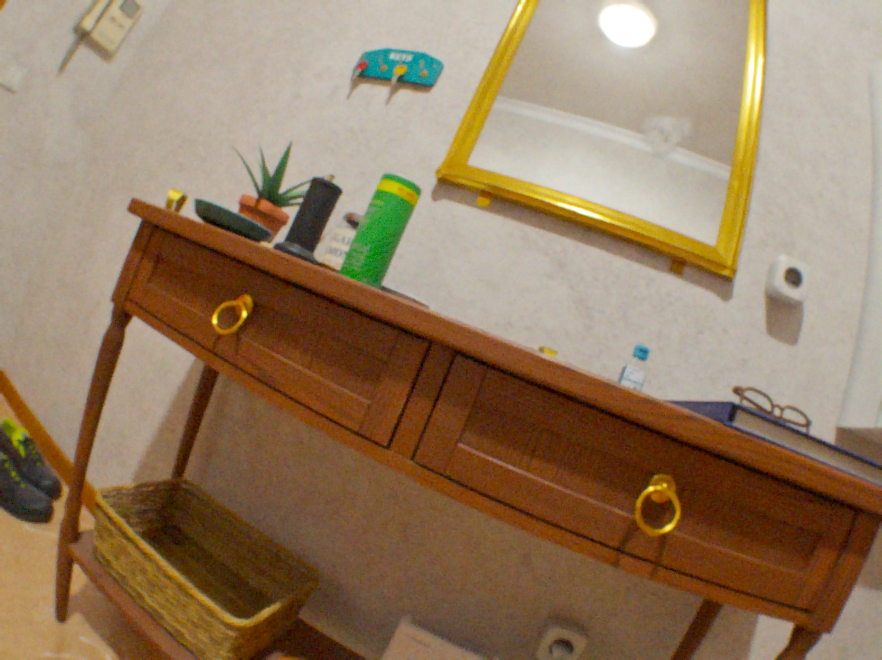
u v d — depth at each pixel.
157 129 1.108
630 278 0.720
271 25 1.063
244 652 0.513
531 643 0.651
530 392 0.416
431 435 0.433
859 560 0.291
